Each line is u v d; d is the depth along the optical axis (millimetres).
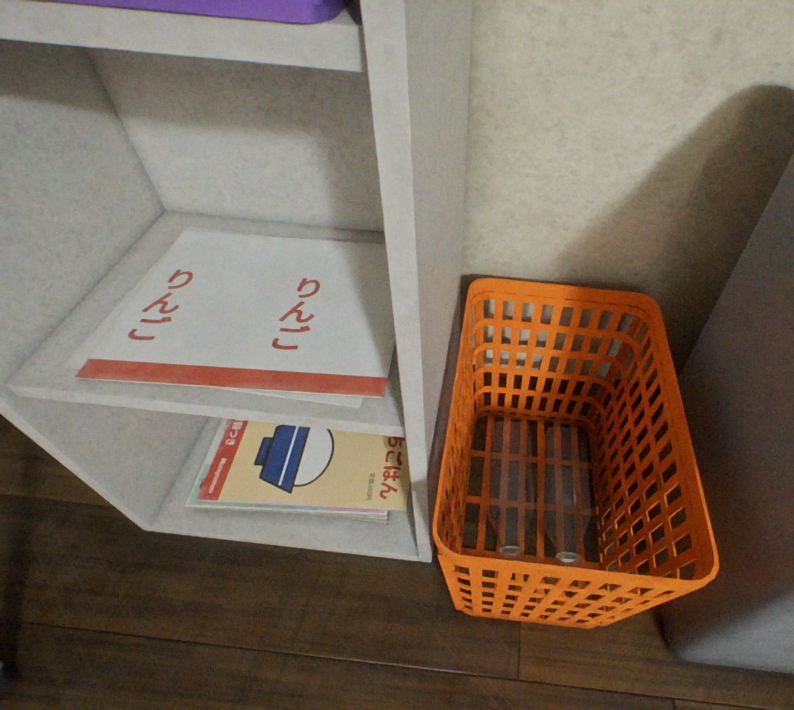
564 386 817
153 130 529
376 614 603
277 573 628
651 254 606
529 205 570
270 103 495
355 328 486
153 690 541
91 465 532
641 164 521
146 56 472
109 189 518
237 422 721
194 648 569
